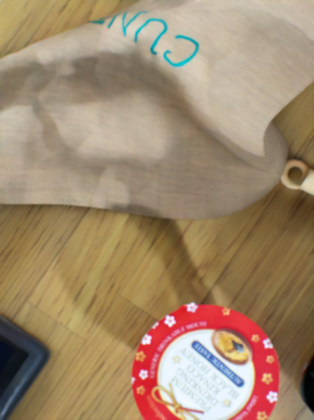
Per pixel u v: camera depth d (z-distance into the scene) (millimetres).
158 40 569
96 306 640
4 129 612
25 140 616
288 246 642
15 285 641
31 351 620
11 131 613
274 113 542
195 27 568
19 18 646
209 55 559
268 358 530
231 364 530
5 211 642
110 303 640
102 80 605
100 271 641
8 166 614
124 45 584
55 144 625
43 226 642
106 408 638
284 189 643
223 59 557
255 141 554
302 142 644
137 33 576
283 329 640
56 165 629
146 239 642
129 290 641
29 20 646
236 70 553
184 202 630
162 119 597
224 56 558
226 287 641
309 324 640
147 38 572
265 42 561
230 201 627
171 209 634
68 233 642
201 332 531
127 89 598
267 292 641
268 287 641
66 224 642
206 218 642
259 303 641
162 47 567
